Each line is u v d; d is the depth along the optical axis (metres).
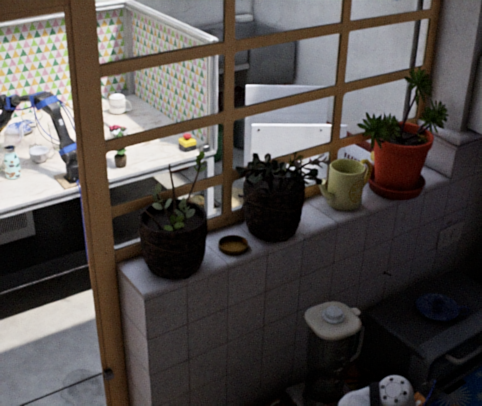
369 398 1.327
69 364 3.100
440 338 1.753
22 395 2.915
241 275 1.565
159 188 1.380
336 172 1.700
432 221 1.945
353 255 1.787
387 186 1.797
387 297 1.977
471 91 1.799
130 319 1.538
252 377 1.762
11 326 3.319
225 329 1.616
